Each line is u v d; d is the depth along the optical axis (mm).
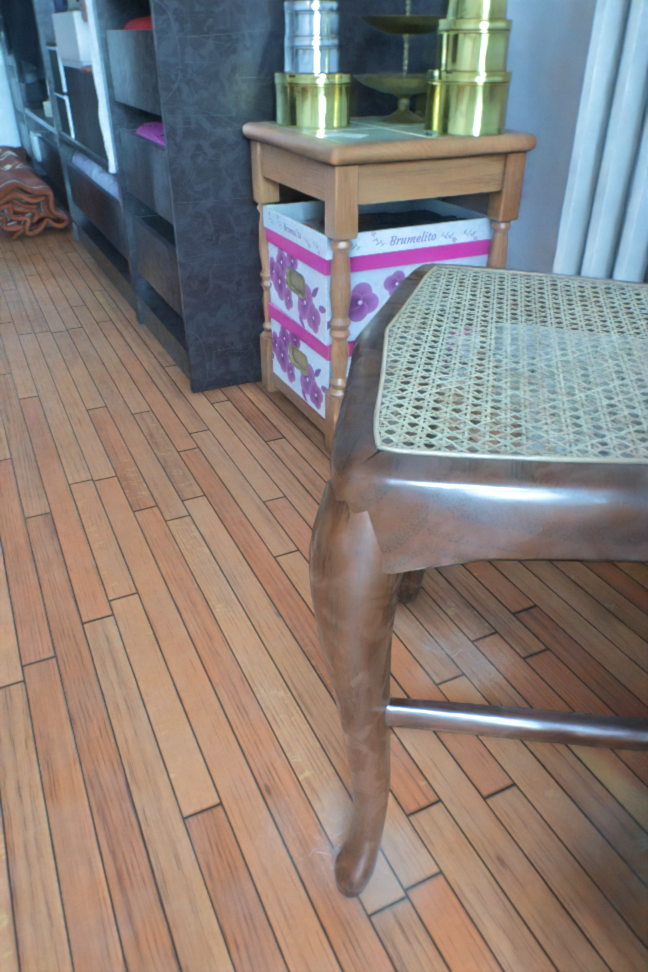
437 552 422
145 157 1503
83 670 881
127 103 1537
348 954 609
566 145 1217
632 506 397
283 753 779
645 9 811
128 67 1462
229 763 768
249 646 915
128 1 1575
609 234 941
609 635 932
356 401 481
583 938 620
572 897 650
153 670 881
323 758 774
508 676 873
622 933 624
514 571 1043
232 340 1537
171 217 1426
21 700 841
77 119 2172
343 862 638
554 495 397
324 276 1196
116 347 1785
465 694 849
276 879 663
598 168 950
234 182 1383
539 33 1214
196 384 1550
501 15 1079
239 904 644
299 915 636
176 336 1602
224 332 1521
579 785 746
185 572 1041
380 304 1260
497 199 1221
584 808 724
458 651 908
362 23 1346
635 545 409
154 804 728
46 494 1217
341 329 1200
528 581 1024
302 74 1196
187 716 824
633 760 772
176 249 1408
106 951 611
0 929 626
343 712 524
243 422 1442
